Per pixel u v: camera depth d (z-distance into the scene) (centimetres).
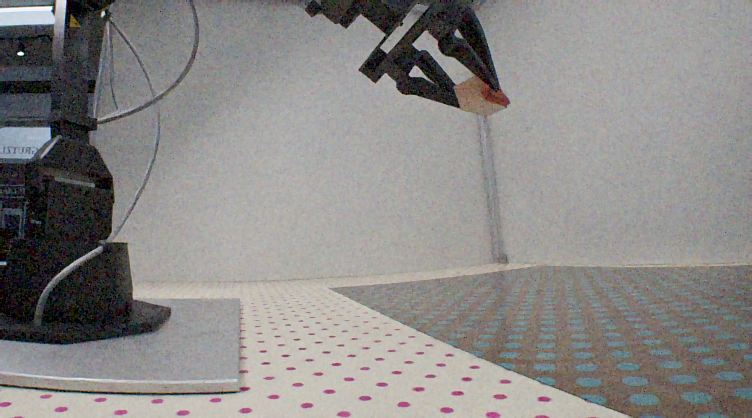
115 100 45.0
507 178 99.8
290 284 79.5
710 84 46.5
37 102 353.0
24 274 29.0
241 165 93.1
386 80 107.0
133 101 90.9
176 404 18.4
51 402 16.6
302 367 25.4
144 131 89.9
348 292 63.5
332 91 102.7
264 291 68.5
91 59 361.1
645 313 27.9
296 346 31.0
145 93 92.0
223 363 23.7
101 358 23.0
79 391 18.6
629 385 15.5
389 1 33.9
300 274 90.2
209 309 44.6
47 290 26.9
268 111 97.7
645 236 58.3
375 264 94.5
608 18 66.1
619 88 64.6
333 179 97.2
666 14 53.4
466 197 104.1
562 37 79.1
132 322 31.4
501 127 102.6
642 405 13.2
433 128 106.7
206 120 93.8
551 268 72.7
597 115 70.3
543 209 85.7
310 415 17.5
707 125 47.3
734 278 32.6
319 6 34.3
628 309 30.4
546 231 84.3
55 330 26.0
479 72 32.8
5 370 18.1
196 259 85.9
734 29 41.8
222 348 27.4
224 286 76.6
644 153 59.3
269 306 51.9
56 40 40.6
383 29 35.7
